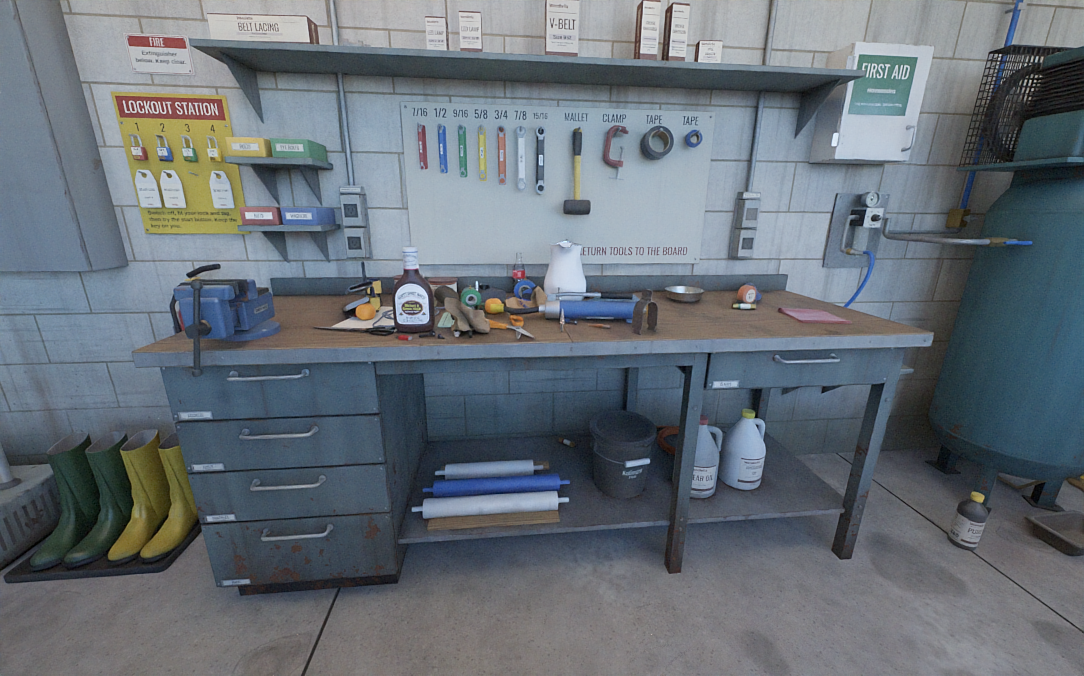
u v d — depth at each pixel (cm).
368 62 137.5
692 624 128.8
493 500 143.9
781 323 133.4
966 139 164.8
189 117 148.8
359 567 131.6
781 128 172.0
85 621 127.9
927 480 199.0
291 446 118.1
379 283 154.9
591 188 169.4
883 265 193.6
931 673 115.8
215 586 140.1
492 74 148.6
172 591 138.1
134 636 123.6
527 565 149.5
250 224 144.6
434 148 159.4
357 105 154.1
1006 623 130.1
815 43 164.4
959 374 177.4
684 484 136.6
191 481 117.9
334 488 123.1
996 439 166.8
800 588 141.5
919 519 173.7
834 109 162.9
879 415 137.1
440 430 193.5
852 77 148.1
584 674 114.7
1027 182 158.7
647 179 170.7
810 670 116.2
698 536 163.5
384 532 129.0
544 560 151.7
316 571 130.3
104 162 150.8
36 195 137.1
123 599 135.2
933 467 209.2
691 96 165.1
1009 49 152.6
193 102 147.7
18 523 147.6
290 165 145.2
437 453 181.6
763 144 173.0
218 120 150.0
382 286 170.7
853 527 149.4
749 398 205.9
